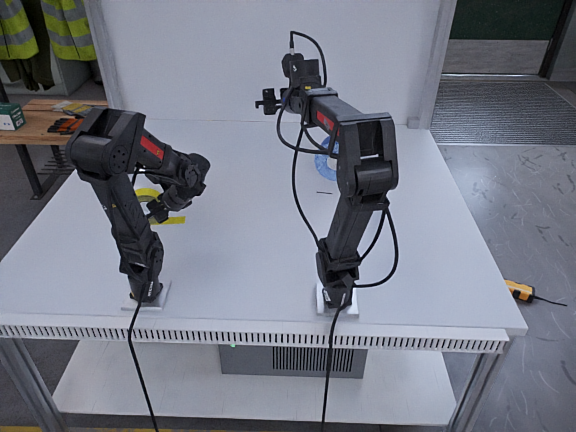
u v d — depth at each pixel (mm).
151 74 1656
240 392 1346
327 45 1574
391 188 731
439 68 1569
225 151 1555
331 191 1360
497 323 957
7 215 2430
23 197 2568
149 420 1516
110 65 1606
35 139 2056
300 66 929
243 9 1514
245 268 1086
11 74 2215
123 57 1622
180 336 956
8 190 2624
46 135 2050
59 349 1741
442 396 1342
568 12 3888
